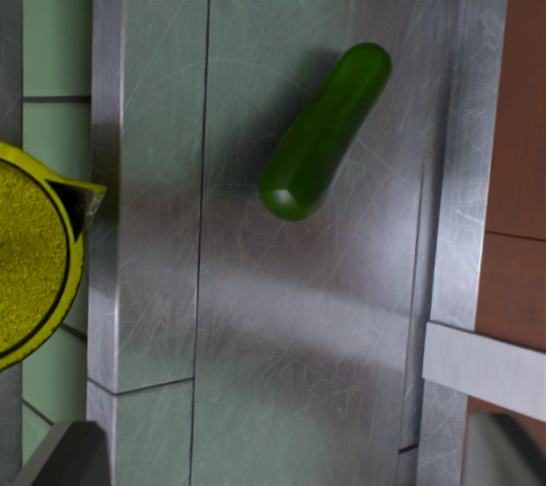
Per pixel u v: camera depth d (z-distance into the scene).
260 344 0.515
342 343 0.572
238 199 0.482
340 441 0.588
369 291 0.583
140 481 0.465
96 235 0.449
